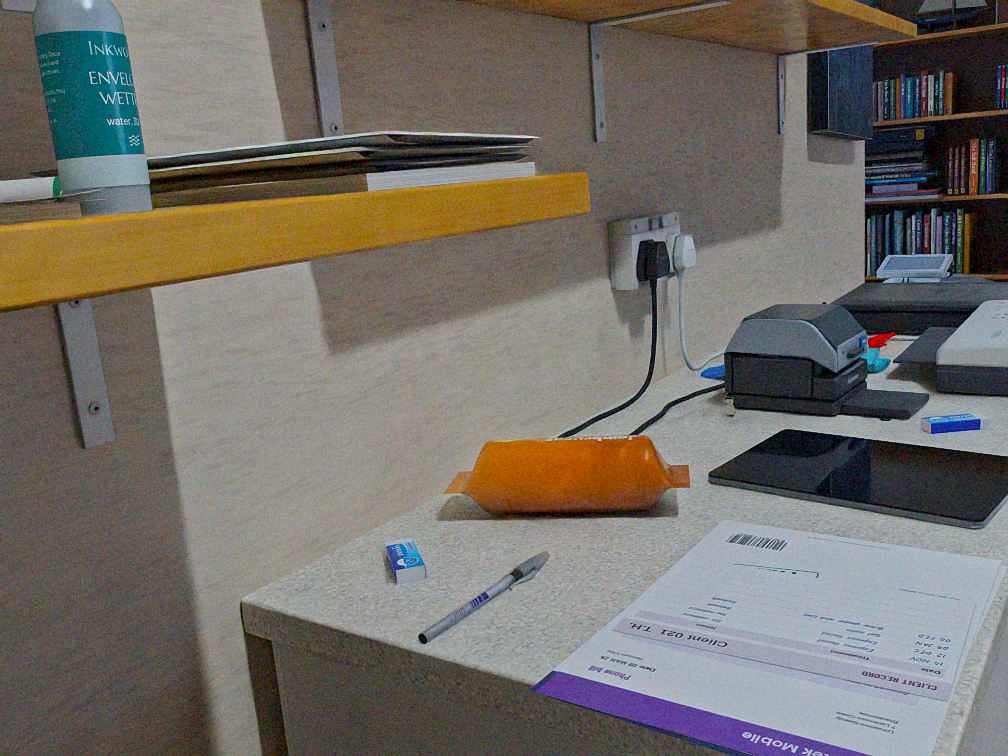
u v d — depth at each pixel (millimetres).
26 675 584
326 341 782
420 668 619
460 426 942
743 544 736
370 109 810
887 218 4314
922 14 4263
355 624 659
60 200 343
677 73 1316
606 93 1152
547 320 1067
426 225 338
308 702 714
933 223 4214
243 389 712
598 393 1176
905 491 797
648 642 599
